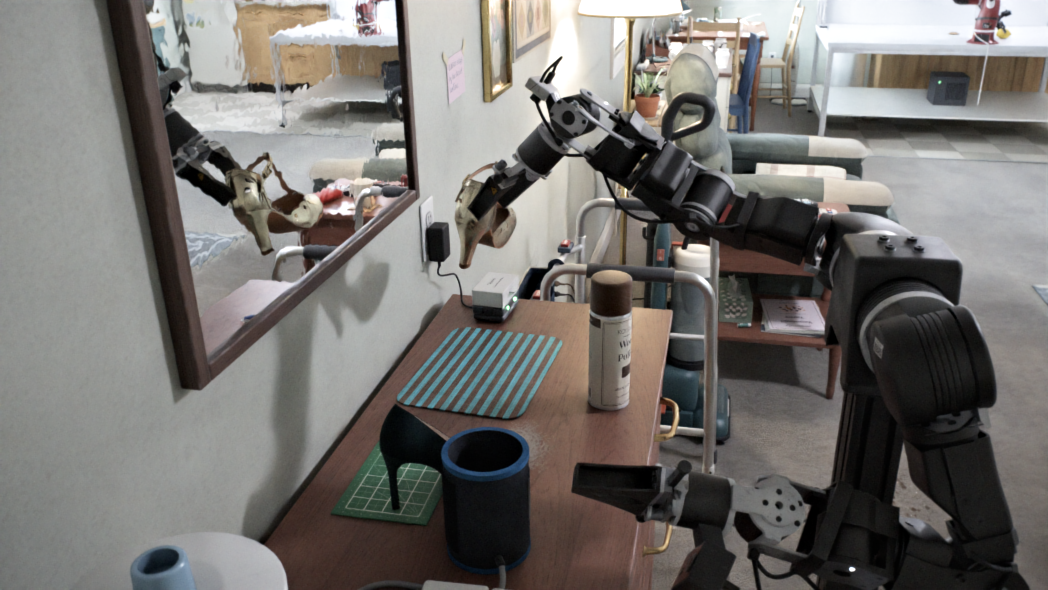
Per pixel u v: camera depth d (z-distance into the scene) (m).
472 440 1.073
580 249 2.534
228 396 1.025
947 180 5.677
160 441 0.901
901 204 5.210
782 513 0.836
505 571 1.041
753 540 0.863
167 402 0.908
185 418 0.942
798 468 2.711
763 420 2.974
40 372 0.731
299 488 1.228
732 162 4.093
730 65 5.399
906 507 2.525
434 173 1.719
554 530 1.111
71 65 0.741
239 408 1.052
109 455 0.824
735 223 1.176
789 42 7.599
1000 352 3.420
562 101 1.161
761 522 0.835
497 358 1.547
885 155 6.297
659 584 2.243
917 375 0.796
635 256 4.447
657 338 1.620
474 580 1.028
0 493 0.698
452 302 1.785
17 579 0.722
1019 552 2.341
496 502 1.000
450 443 1.044
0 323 0.685
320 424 1.281
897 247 0.950
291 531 1.115
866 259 0.926
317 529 1.118
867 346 0.899
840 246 1.007
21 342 0.708
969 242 4.586
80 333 0.774
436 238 1.673
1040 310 3.782
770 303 3.308
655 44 5.941
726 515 0.839
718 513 0.839
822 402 3.081
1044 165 5.994
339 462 1.257
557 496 1.177
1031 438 2.853
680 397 2.842
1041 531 2.420
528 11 2.378
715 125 3.547
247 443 1.076
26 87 0.694
